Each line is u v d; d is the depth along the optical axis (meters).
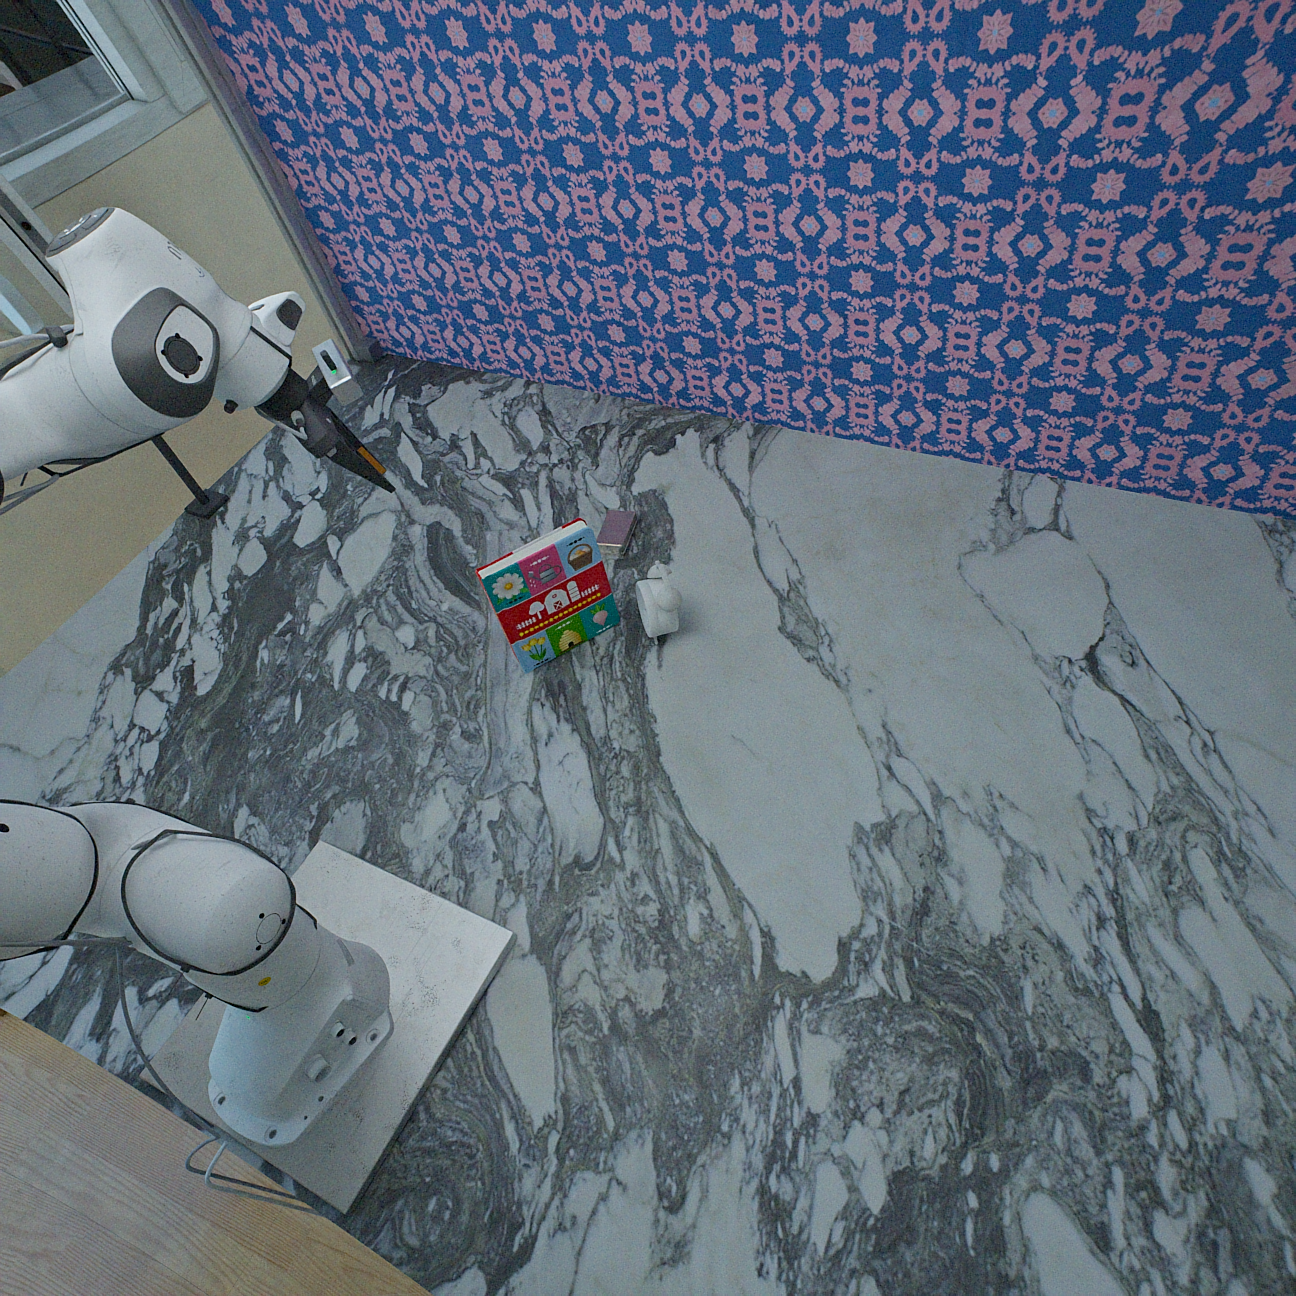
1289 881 1.004
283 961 0.912
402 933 1.124
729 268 1.403
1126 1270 0.833
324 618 1.505
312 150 1.618
